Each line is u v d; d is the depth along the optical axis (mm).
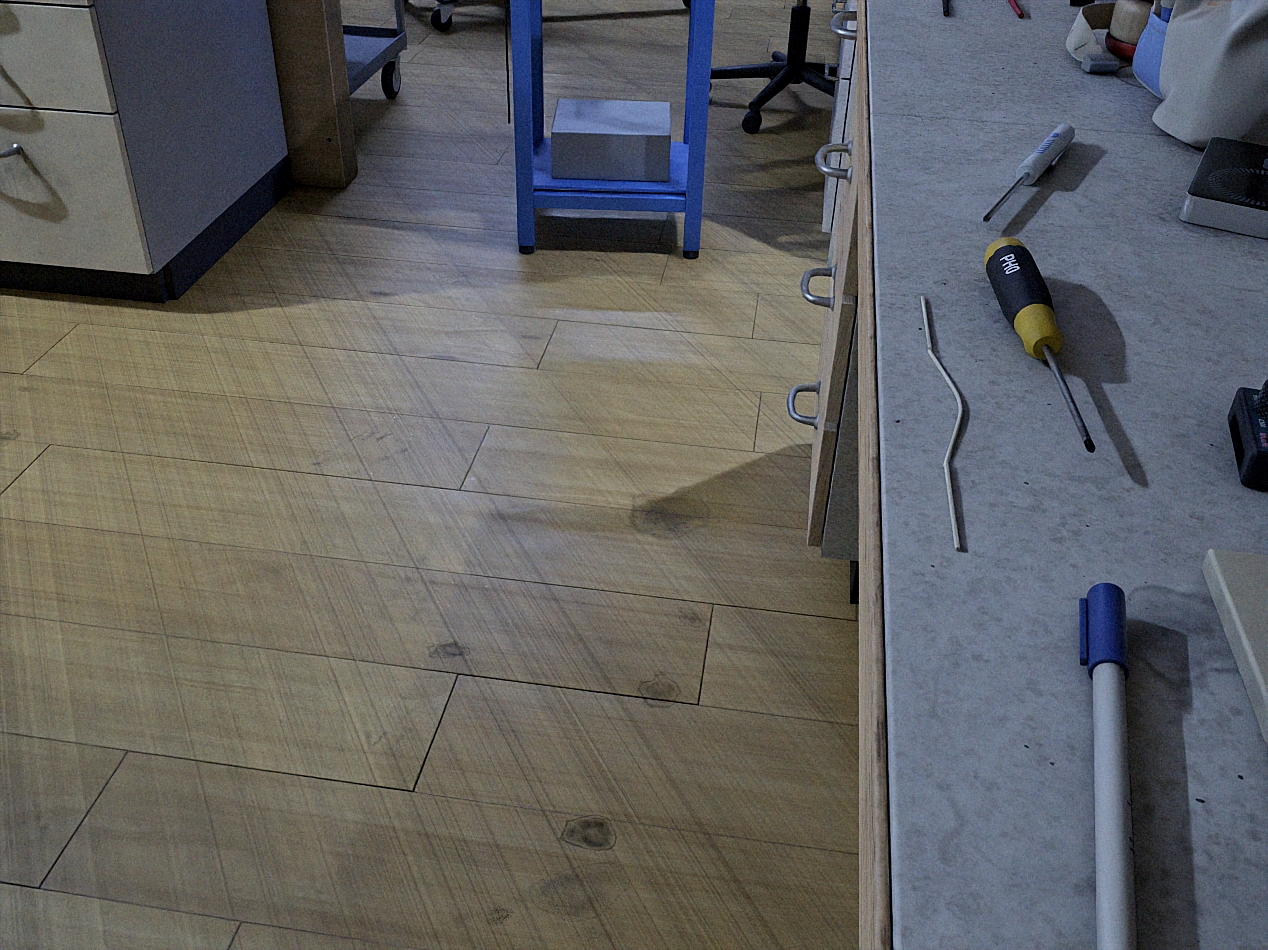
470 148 3049
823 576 1696
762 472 1903
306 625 1584
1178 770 310
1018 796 302
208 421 1979
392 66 3298
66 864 1269
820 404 1652
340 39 2677
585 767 1400
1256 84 660
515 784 1376
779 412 2051
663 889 1266
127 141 2088
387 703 1473
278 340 2208
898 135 704
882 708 327
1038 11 956
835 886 1274
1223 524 399
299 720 1446
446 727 1445
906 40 873
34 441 1918
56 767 1375
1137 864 286
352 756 1402
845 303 1383
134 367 2115
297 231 2606
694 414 2038
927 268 555
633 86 3504
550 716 1464
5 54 2002
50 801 1336
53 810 1326
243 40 2473
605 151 2459
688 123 2659
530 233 2510
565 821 1335
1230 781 308
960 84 790
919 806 298
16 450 1895
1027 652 345
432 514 1789
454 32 3922
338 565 1686
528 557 1713
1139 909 276
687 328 2290
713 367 2172
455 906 1242
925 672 337
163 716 1445
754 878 1280
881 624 355
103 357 2140
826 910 1250
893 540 387
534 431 1982
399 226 2642
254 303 2325
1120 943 259
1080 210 618
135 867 1269
